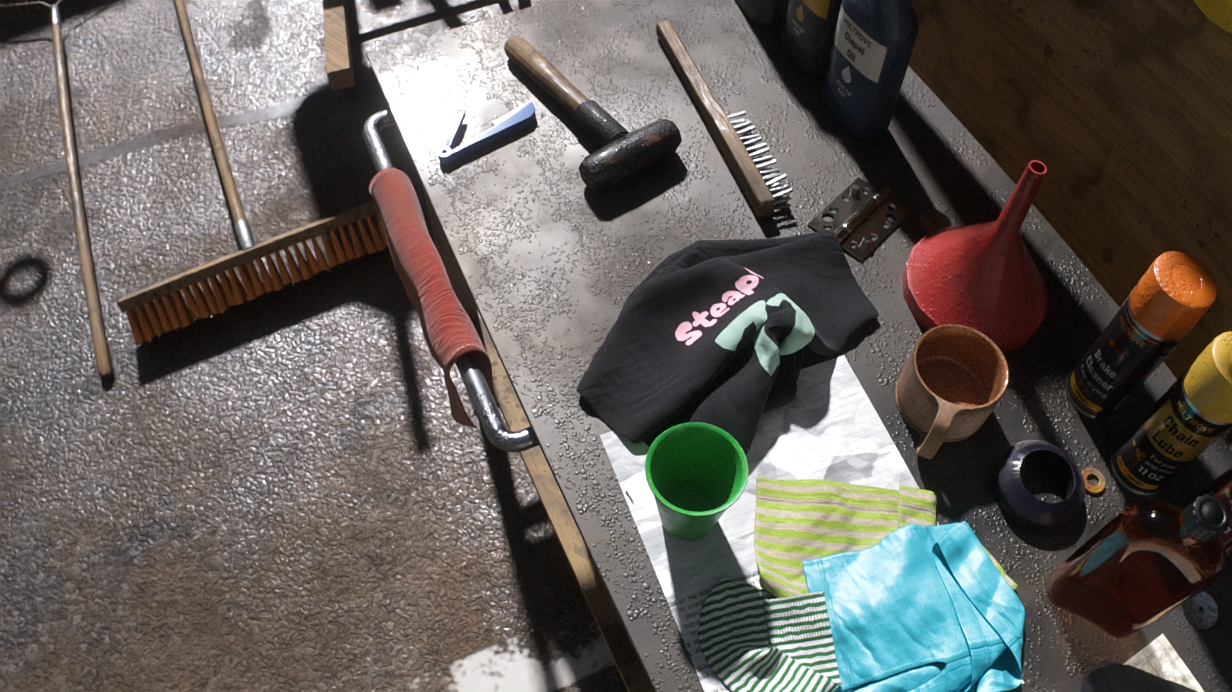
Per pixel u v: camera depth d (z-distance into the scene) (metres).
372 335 1.977
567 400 0.912
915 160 1.095
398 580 1.688
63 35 2.552
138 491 1.770
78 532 1.718
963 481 0.869
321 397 1.894
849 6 1.006
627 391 0.911
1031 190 0.833
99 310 1.973
